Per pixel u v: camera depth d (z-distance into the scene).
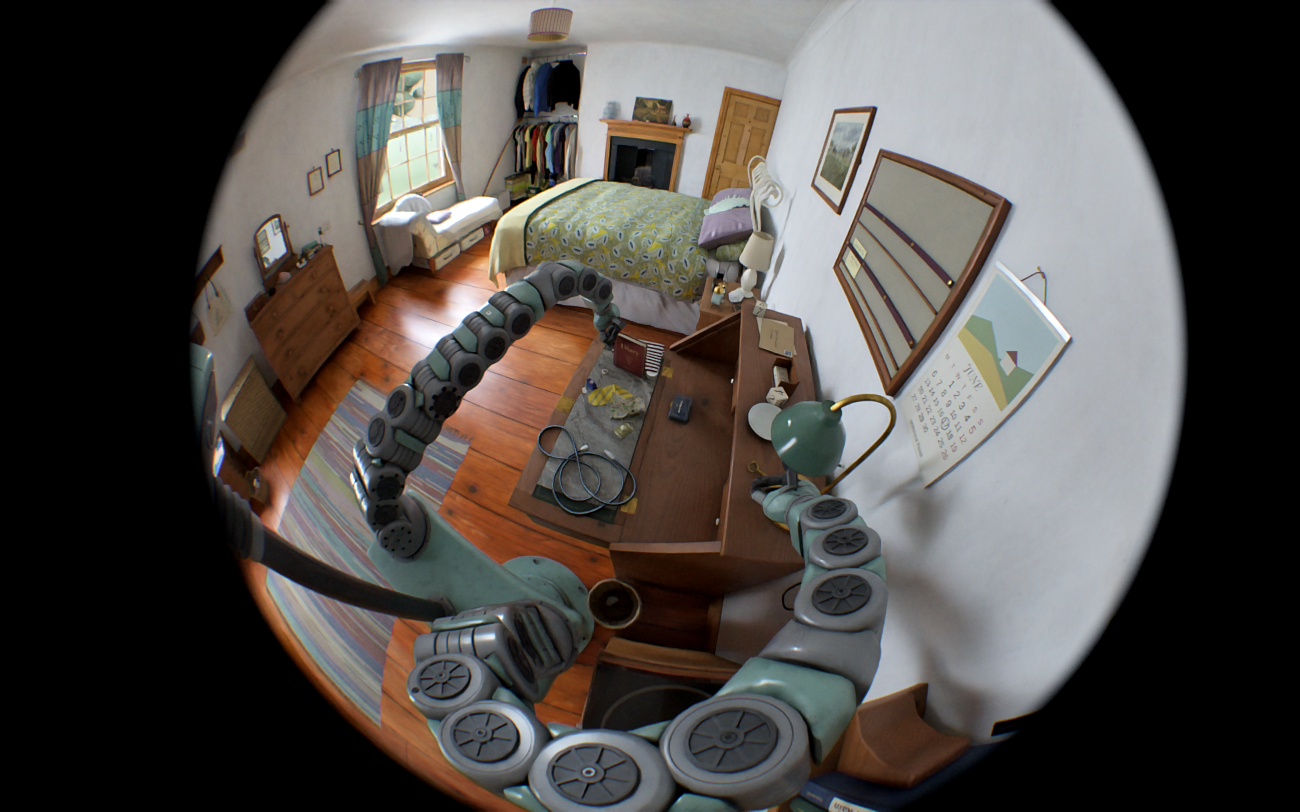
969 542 0.224
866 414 0.582
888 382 0.507
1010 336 0.244
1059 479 0.126
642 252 2.106
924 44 0.341
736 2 1.212
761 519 0.538
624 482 0.822
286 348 0.878
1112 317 0.080
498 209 3.252
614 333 0.983
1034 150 0.161
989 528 0.203
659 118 3.431
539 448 0.838
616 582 1.004
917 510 0.346
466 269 2.710
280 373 0.814
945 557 0.251
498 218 3.417
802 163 1.577
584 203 2.416
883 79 0.591
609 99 3.325
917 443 0.393
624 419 0.970
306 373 1.128
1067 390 0.144
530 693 0.133
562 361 2.091
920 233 0.463
